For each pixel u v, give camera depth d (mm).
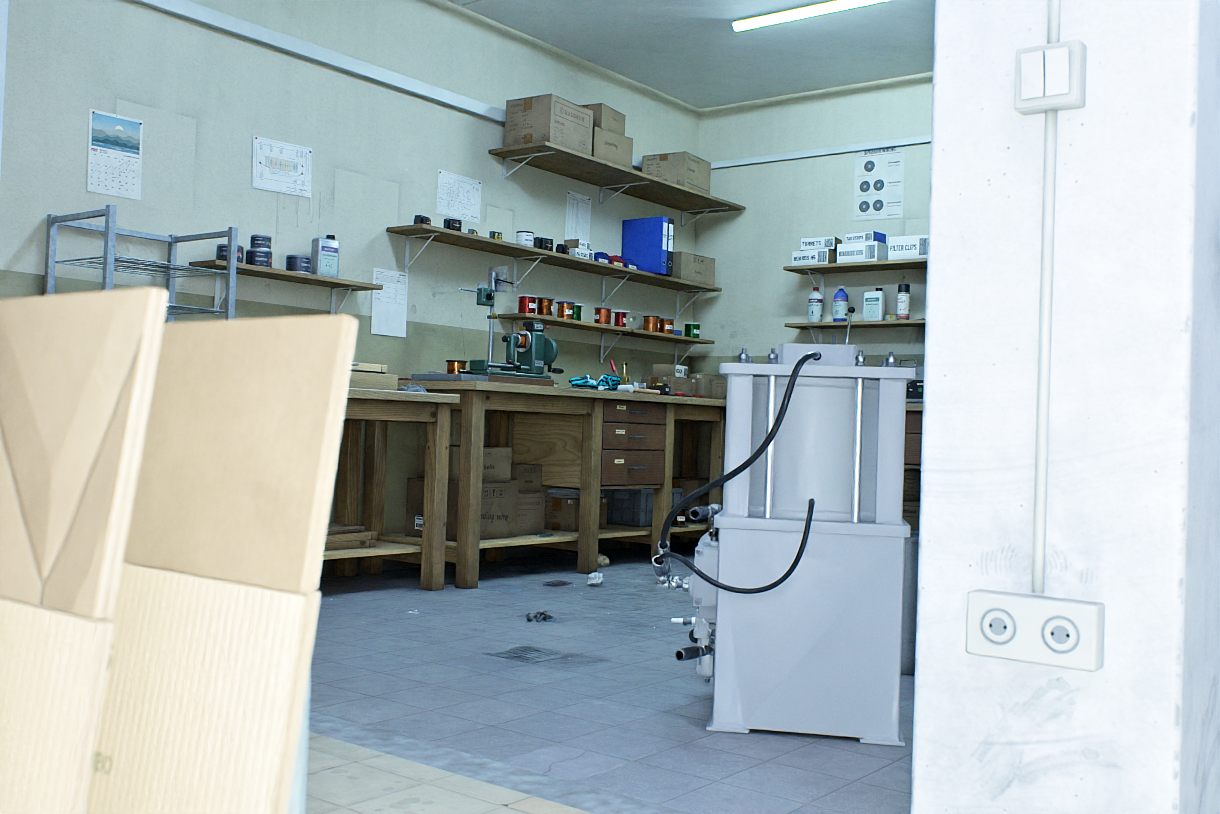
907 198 6578
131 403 532
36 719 533
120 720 694
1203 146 1488
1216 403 1576
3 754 545
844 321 6647
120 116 4371
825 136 6901
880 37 5988
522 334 5441
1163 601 1451
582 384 5792
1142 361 1476
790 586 2715
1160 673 1450
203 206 4656
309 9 5046
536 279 6236
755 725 2719
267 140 4884
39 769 525
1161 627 1451
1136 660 1467
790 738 2689
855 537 2692
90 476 542
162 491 711
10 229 4063
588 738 2626
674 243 7245
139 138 4433
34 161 4125
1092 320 1514
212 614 660
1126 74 1501
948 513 1620
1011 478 1569
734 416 2761
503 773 2340
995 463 1583
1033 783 1537
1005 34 1597
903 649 3454
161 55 4503
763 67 6548
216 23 4643
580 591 4963
